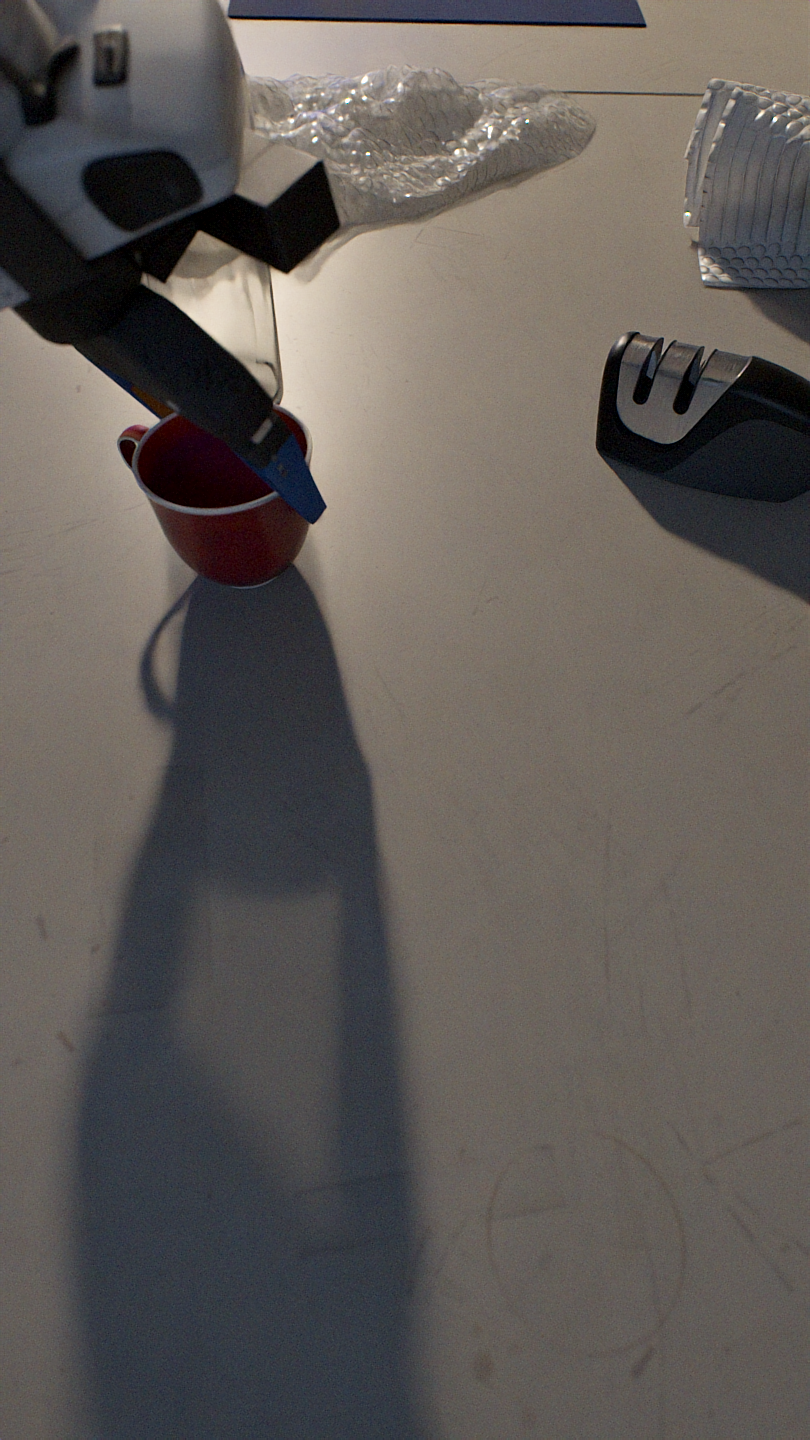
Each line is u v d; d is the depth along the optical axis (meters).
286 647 0.454
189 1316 0.296
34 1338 0.291
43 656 0.448
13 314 0.613
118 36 0.255
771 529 0.509
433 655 0.453
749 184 0.624
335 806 0.404
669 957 0.367
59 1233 0.308
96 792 0.405
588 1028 0.351
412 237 0.679
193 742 0.421
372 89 0.761
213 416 0.327
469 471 0.532
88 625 0.460
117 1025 0.348
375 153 0.754
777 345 0.610
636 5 0.944
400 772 0.414
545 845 0.395
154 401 0.436
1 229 0.253
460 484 0.525
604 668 0.451
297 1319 0.296
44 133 0.247
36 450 0.535
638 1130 0.330
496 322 0.619
